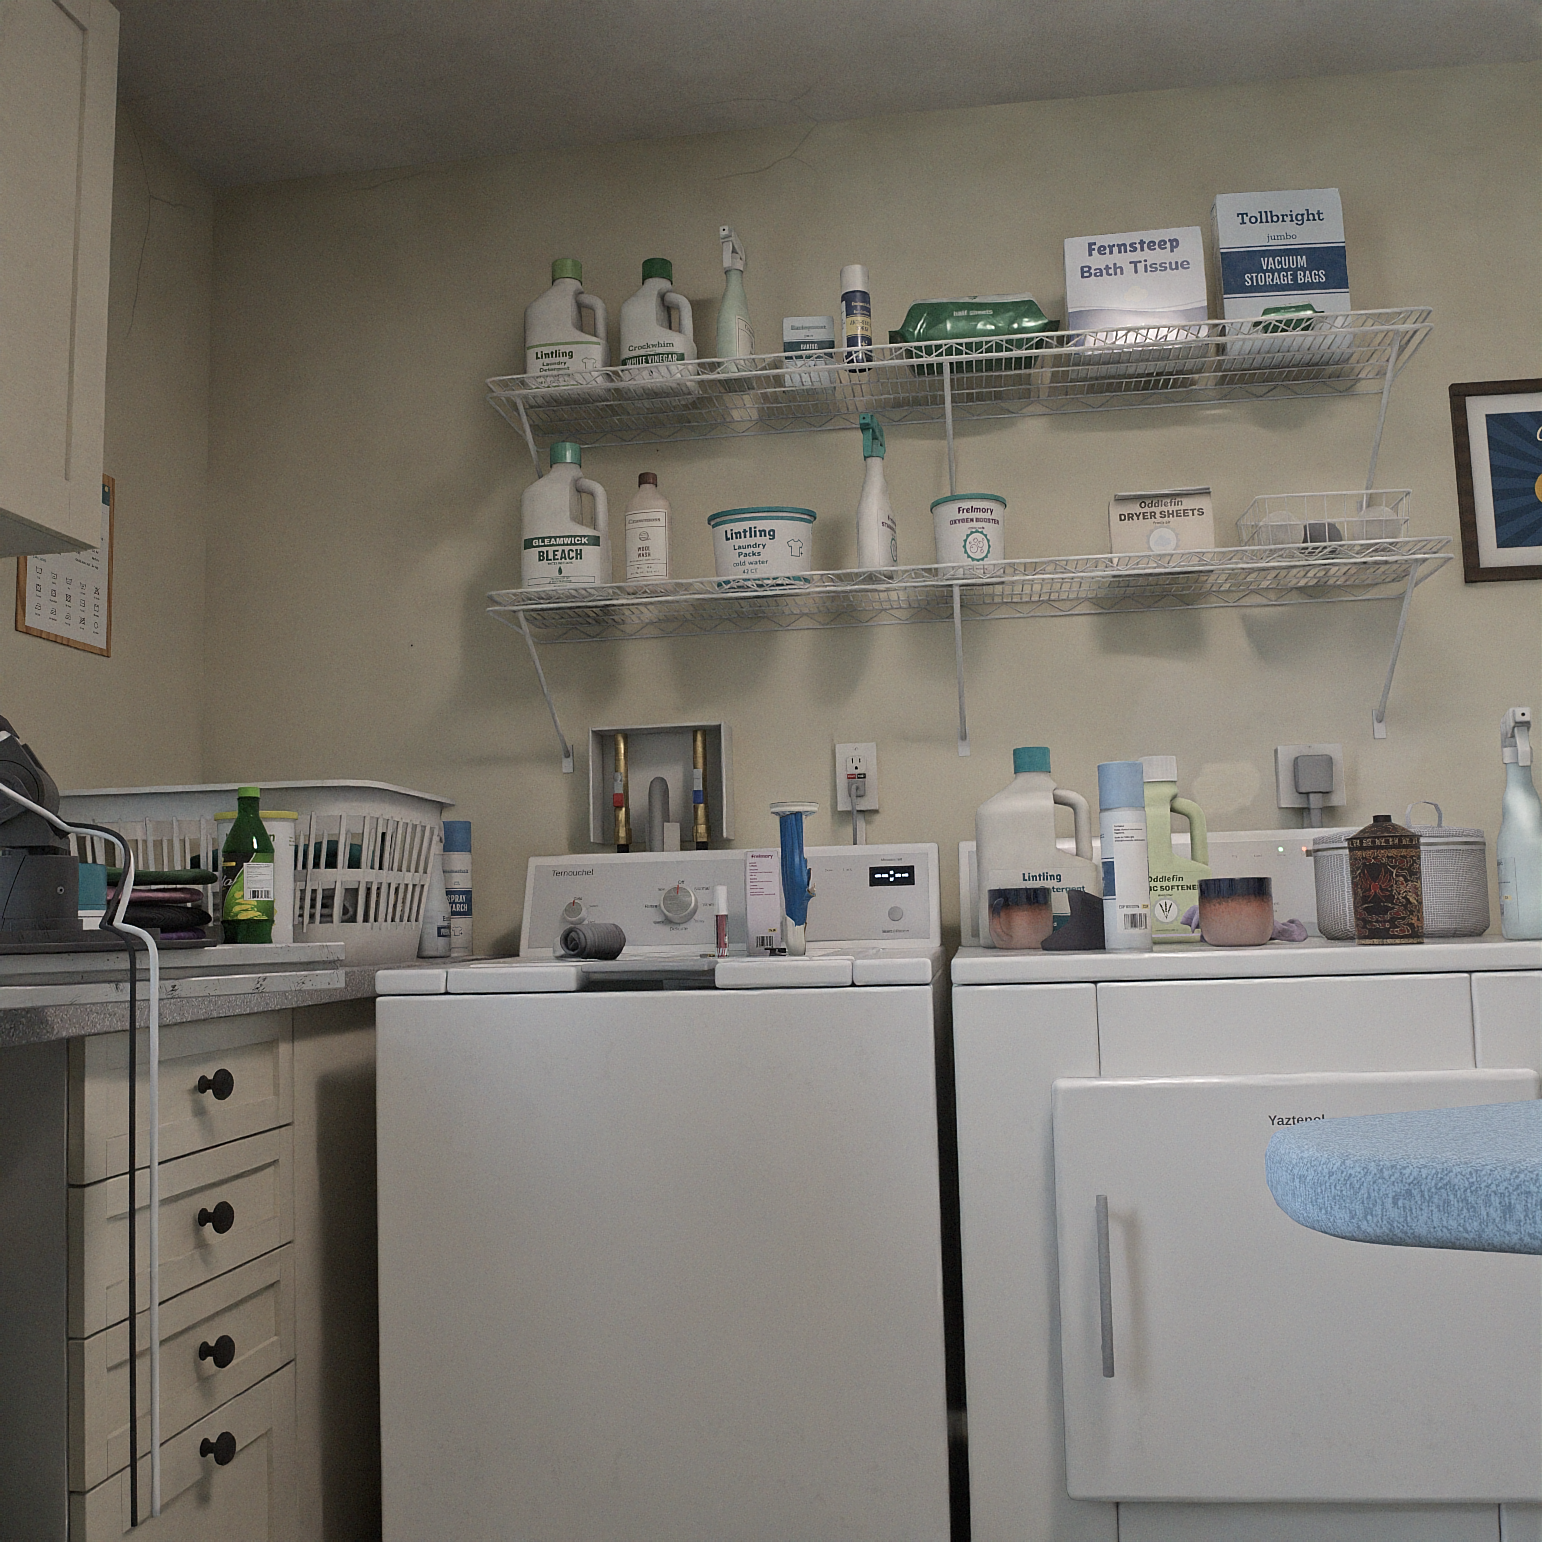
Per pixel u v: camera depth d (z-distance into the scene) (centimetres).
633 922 237.5
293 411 280.0
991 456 260.0
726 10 235.7
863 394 255.4
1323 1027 163.0
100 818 200.6
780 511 239.8
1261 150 258.3
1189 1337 158.3
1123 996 166.4
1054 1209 165.3
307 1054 186.3
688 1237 173.7
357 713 272.3
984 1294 165.4
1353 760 246.4
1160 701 251.9
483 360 275.4
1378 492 225.4
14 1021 123.3
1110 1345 155.3
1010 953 181.8
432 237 279.3
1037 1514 162.3
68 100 186.7
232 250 285.2
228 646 277.3
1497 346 249.3
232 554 278.9
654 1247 174.2
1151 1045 165.5
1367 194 254.9
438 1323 177.0
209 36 237.1
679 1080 175.6
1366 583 248.2
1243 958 164.9
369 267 280.6
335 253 281.9
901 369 263.8
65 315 185.1
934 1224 169.9
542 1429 174.0
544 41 242.6
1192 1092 160.7
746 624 263.4
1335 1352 156.0
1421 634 246.7
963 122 266.6
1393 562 233.7
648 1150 175.4
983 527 238.6
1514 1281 154.1
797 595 246.9
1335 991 163.2
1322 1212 48.5
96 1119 140.9
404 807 214.1
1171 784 210.9
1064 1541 161.6
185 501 273.0
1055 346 260.3
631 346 251.9
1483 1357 153.8
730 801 256.8
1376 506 228.5
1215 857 227.2
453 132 270.2
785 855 195.1
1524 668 243.8
